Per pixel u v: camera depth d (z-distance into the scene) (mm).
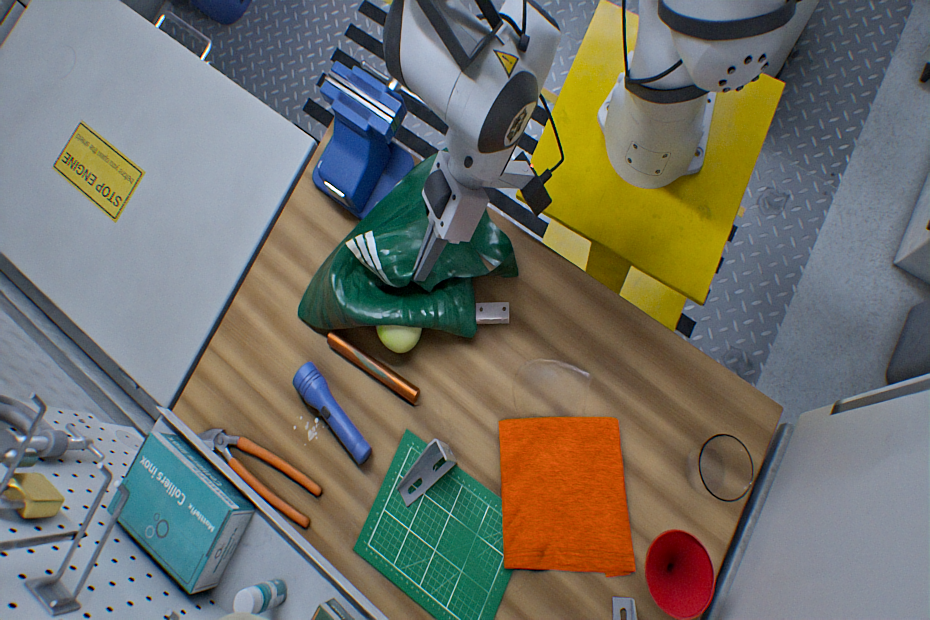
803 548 641
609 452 841
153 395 989
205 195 1058
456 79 579
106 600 491
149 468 594
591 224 898
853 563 536
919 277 1682
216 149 1075
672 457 841
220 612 595
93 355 1050
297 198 1022
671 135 793
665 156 836
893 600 461
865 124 1809
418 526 870
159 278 1036
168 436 627
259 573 606
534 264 932
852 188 1774
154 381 995
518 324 916
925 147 1767
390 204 956
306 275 988
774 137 1842
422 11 571
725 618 763
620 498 826
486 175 718
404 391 898
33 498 501
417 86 609
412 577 856
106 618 473
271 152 1056
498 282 935
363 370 937
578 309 906
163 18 1170
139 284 1039
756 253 1774
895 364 1610
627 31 959
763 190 1812
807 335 1704
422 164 970
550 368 894
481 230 950
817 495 664
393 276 846
